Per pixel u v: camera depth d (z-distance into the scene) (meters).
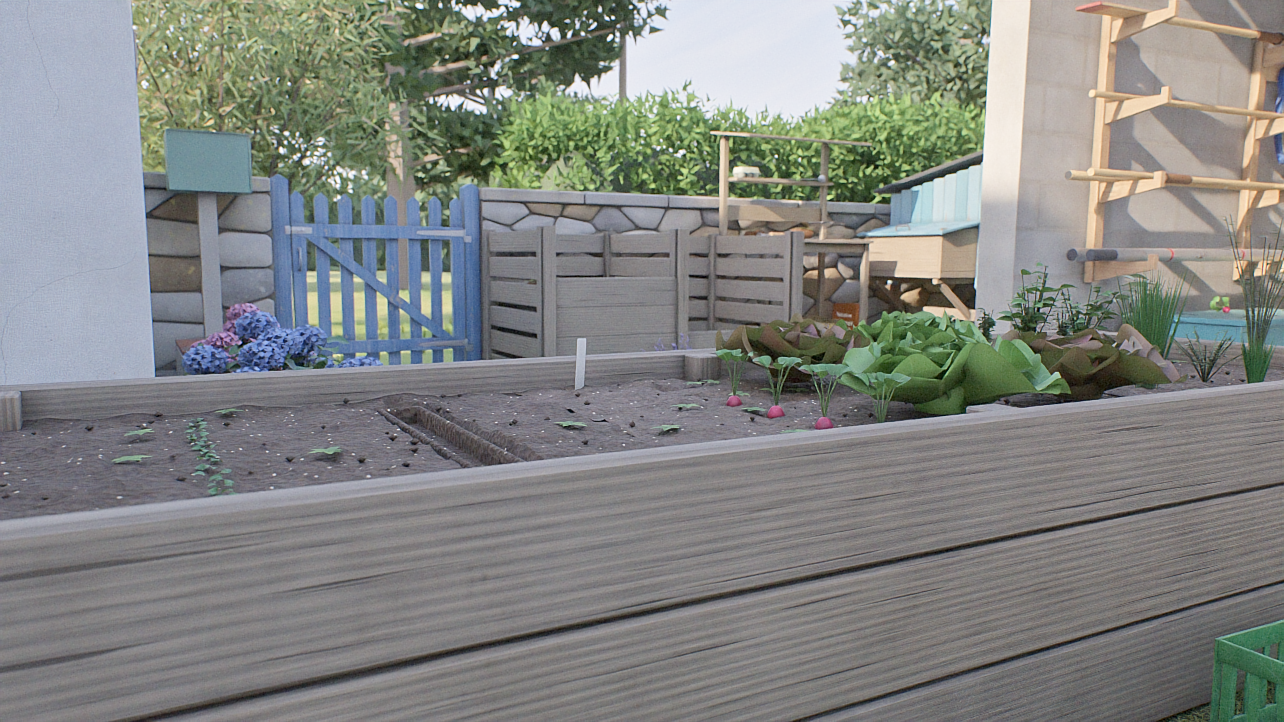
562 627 0.925
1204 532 1.453
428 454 1.217
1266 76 4.825
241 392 1.555
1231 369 2.202
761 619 1.043
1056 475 1.267
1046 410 1.251
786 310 5.412
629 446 1.270
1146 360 1.510
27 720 0.707
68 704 0.719
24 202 2.246
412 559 0.838
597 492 0.923
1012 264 4.107
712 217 6.150
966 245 6.068
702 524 0.990
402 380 1.684
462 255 5.405
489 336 5.370
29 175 2.245
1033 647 1.282
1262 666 1.306
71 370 2.328
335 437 1.308
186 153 4.315
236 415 1.504
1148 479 1.369
